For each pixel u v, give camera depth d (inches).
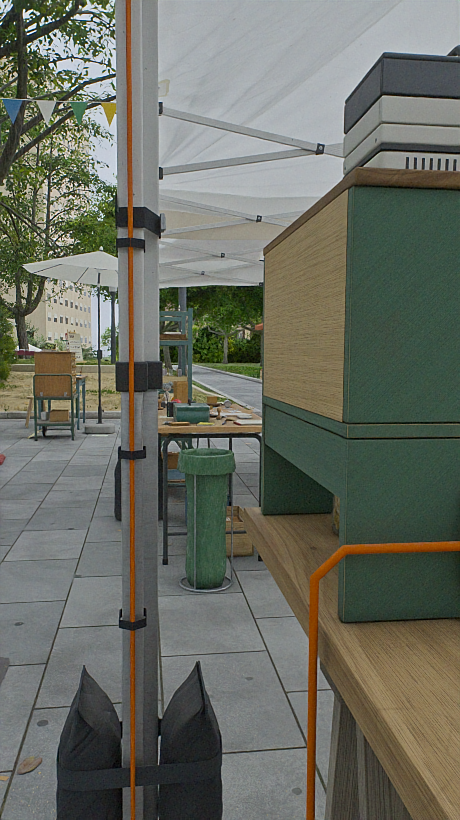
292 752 72.00
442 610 23.96
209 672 89.63
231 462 119.63
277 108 140.23
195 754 49.57
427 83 24.57
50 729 76.09
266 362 37.63
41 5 378.45
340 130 145.87
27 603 113.84
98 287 351.28
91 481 221.55
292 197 170.49
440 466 23.46
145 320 50.12
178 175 159.13
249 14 91.76
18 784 66.57
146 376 46.77
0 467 247.42
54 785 66.41
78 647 96.98
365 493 23.16
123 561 48.07
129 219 45.24
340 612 23.74
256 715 79.17
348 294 22.64
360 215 22.27
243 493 204.27
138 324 46.59
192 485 119.43
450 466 23.51
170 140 130.39
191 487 119.69
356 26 120.88
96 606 112.56
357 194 22.19
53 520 169.88
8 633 101.74
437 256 22.76
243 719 78.30
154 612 52.34
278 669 90.67
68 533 157.78
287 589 28.82
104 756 48.93
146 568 51.94
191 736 49.24
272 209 170.09
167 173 107.08
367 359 22.74
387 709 17.93
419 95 24.64
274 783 66.86
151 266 49.83
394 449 23.17
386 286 22.61
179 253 279.76
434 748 16.20
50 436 339.52
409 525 23.50
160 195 163.43
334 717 27.31
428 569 23.74
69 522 167.99
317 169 159.15
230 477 184.93
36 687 85.52
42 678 87.97
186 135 134.92
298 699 82.91
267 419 37.82
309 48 116.15
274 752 71.96
